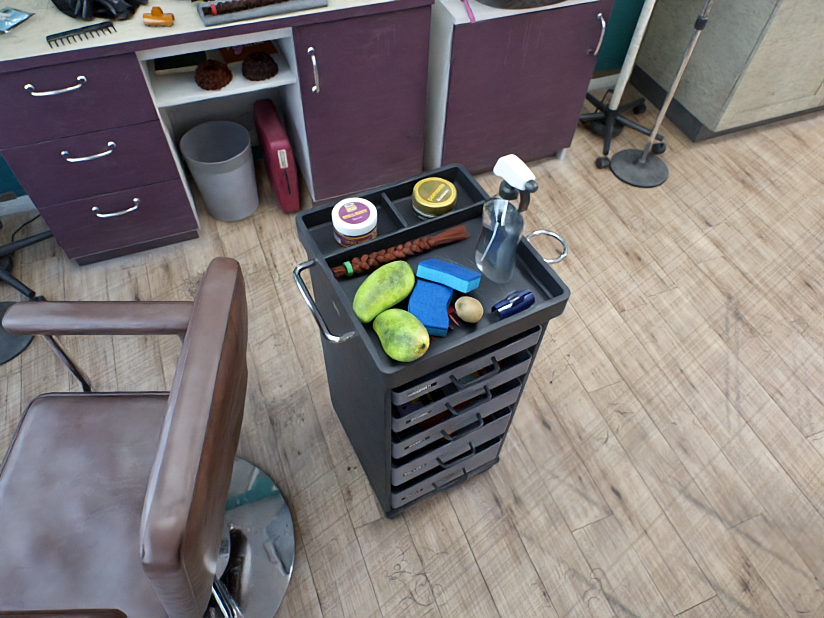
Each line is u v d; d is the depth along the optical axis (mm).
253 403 1791
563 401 1832
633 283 2135
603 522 1608
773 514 1638
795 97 2577
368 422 1259
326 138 1999
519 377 1291
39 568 1047
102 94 1613
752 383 1895
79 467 1152
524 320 1004
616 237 2276
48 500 1118
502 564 1534
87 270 2086
